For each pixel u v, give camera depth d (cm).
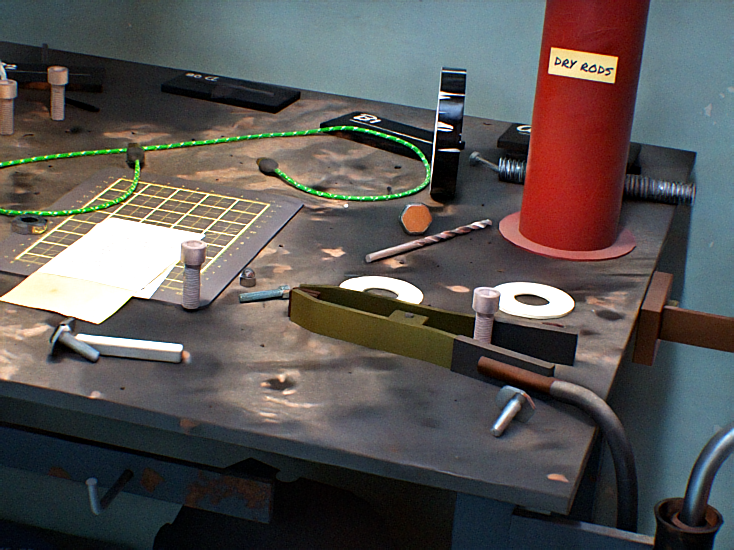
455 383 111.5
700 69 160.9
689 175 156.5
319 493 147.0
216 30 172.9
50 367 108.9
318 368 111.9
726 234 165.7
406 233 135.1
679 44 160.6
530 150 134.8
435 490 184.3
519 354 110.8
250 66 173.2
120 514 196.8
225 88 165.1
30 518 200.5
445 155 138.5
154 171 144.4
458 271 129.3
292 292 117.7
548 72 129.9
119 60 174.3
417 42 167.6
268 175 145.8
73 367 109.2
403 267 129.2
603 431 106.5
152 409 104.8
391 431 104.6
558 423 107.4
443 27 166.3
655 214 144.5
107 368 109.5
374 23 168.1
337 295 118.6
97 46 177.1
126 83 167.1
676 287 169.0
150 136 152.8
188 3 172.7
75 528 199.2
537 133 133.3
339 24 169.1
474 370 112.2
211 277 123.7
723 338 126.6
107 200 136.4
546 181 133.4
